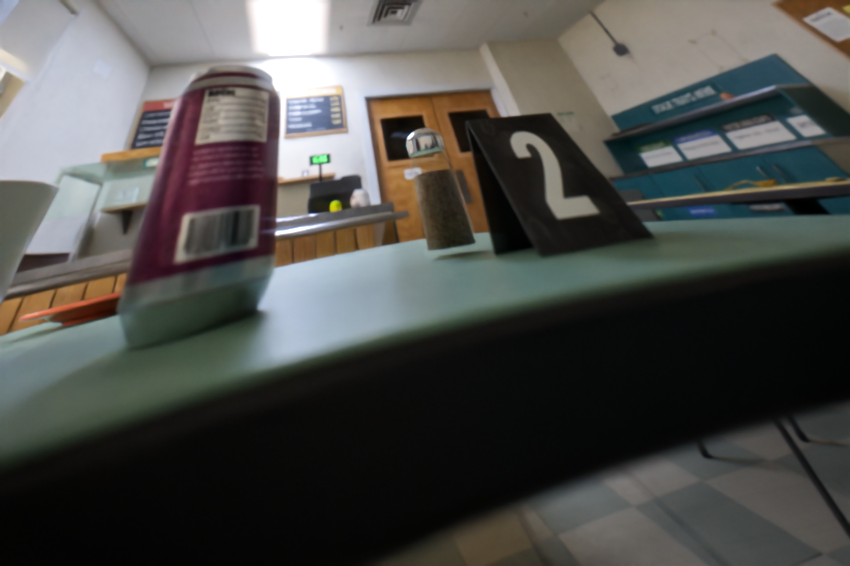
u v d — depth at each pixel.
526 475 0.067
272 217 0.161
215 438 0.064
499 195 0.202
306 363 0.072
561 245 0.159
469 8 3.647
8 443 0.064
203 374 0.075
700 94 3.066
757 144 2.739
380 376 0.071
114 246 2.648
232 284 0.132
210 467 0.062
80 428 0.064
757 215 2.390
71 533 0.057
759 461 1.250
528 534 1.078
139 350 0.120
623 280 0.092
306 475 0.063
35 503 0.058
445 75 4.168
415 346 0.076
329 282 0.200
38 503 0.058
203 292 0.126
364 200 1.834
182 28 3.174
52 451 0.062
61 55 2.304
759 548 0.979
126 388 0.079
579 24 4.276
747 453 1.287
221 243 0.136
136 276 0.132
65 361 0.136
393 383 0.071
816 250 0.106
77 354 0.146
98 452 0.062
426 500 0.063
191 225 0.137
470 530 1.123
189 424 0.065
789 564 0.938
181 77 3.611
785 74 2.588
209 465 0.062
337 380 0.070
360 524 0.061
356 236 1.621
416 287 0.127
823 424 1.402
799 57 2.539
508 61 4.230
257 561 0.058
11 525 0.057
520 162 0.193
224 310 0.129
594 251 0.150
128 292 0.131
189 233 0.136
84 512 0.058
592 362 0.079
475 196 3.355
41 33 2.111
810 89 2.444
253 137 0.169
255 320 0.125
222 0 2.918
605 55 3.943
